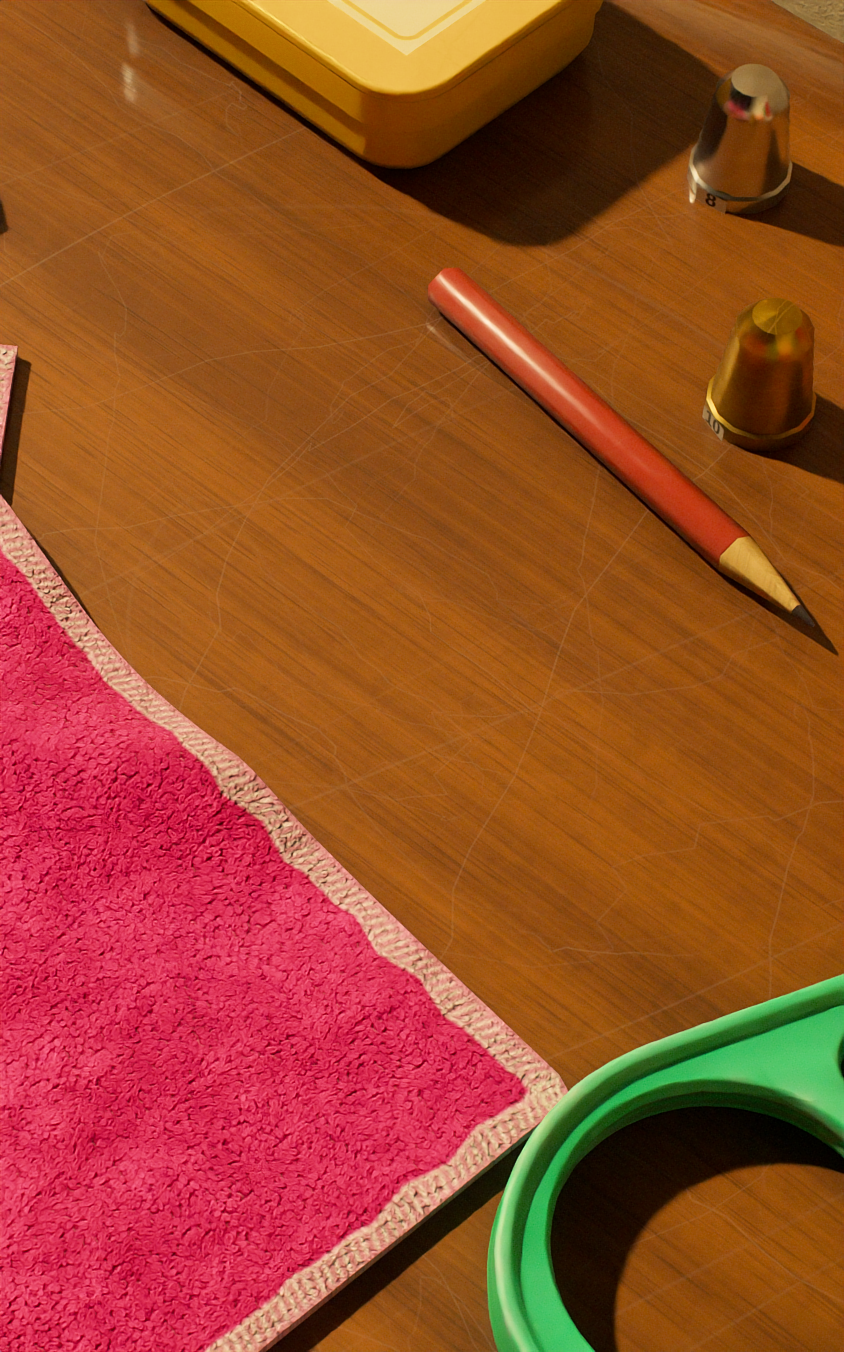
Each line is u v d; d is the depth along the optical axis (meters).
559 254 0.542
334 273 0.538
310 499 0.510
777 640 0.496
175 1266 0.428
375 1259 0.431
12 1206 0.432
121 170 0.551
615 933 0.464
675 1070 0.439
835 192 0.553
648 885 0.469
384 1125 0.442
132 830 0.466
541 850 0.472
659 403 0.524
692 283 0.539
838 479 0.515
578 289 0.538
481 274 0.539
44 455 0.513
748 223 0.548
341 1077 0.446
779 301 0.506
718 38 0.574
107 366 0.524
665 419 0.522
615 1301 0.431
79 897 0.461
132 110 0.559
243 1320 0.424
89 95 0.561
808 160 0.557
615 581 0.502
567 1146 0.432
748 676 0.492
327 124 0.550
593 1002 0.457
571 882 0.469
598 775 0.480
